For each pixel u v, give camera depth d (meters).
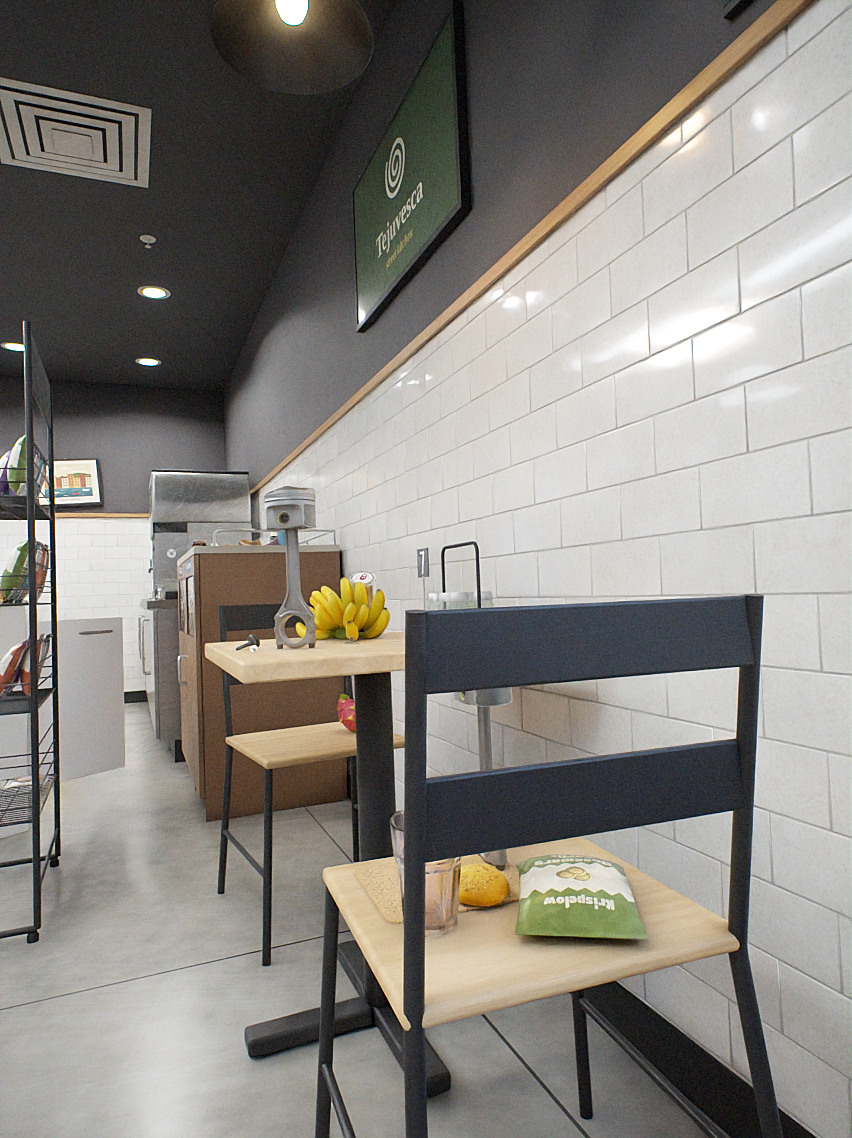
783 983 1.034
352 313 2.893
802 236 0.978
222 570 2.886
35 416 6.107
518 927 0.807
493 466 1.811
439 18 2.056
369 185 2.579
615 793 0.736
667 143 1.215
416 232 2.179
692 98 1.141
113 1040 1.437
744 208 1.068
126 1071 1.341
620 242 1.333
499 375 1.772
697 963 1.190
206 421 6.632
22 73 2.639
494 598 1.825
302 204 3.574
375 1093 1.253
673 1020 1.247
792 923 1.017
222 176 3.315
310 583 3.018
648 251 1.263
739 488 1.086
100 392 6.306
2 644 2.763
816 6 0.954
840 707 0.940
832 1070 0.965
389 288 2.398
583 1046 1.168
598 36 1.382
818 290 0.958
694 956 0.785
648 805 0.749
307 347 3.612
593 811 0.727
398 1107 1.217
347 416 2.990
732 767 0.786
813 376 0.967
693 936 0.804
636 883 0.951
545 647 0.693
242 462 5.710
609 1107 1.199
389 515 2.537
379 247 2.494
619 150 1.308
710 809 0.774
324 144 3.109
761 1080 0.787
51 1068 1.360
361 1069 1.318
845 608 0.931
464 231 1.936
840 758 0.942
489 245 1.806
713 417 1.131
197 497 4.822
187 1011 1.526
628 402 1.321
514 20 1.671
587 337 1.433
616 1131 1.147
